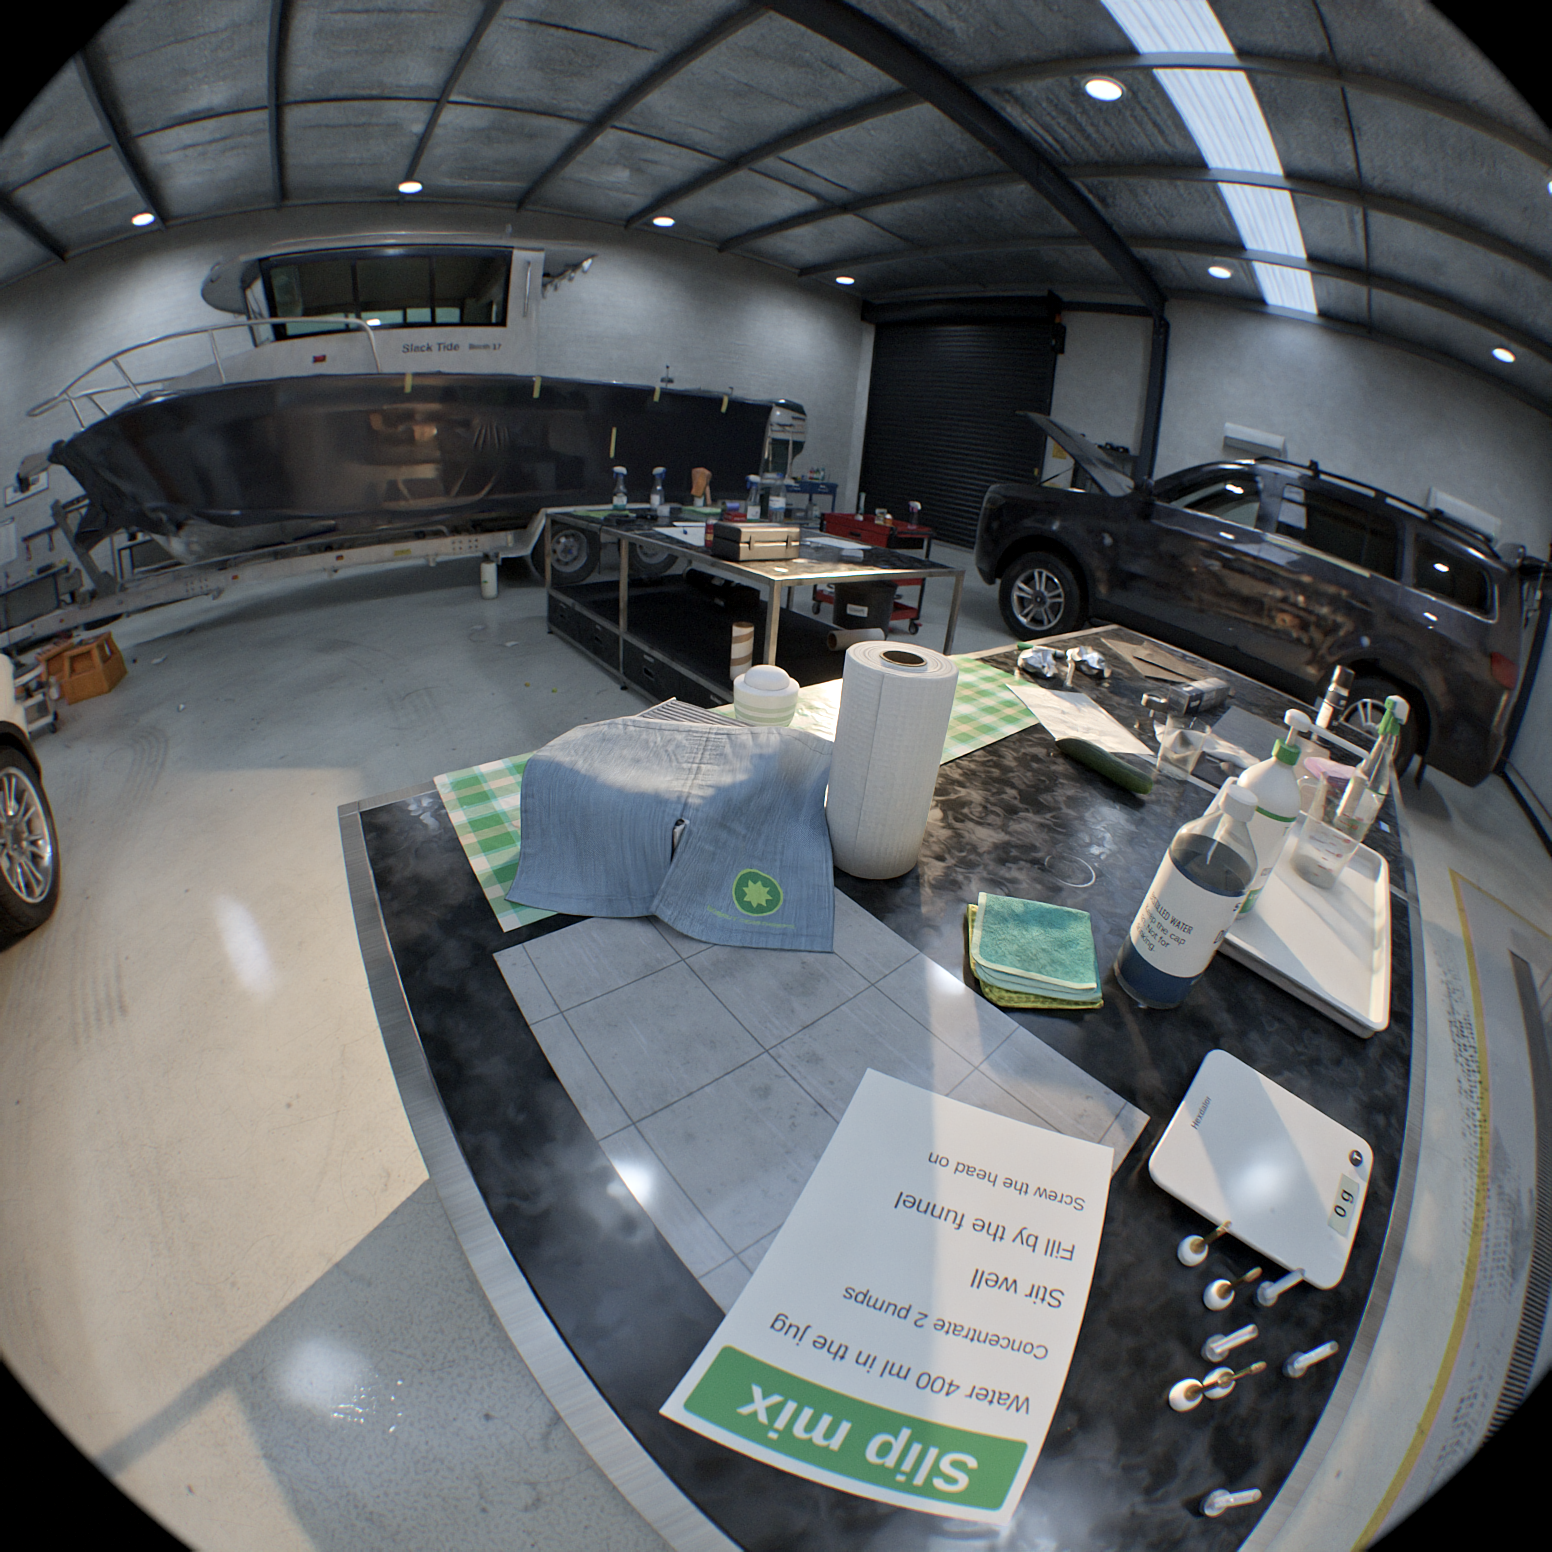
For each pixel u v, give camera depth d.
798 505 11.369
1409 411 3.906
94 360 2.869
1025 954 0.534
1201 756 0.993
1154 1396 0.174
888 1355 0.233
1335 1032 0.426
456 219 5.416
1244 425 5.926
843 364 10.549
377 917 0.509
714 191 5.790
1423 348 3.280
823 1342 0.242
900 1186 0.342
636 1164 0.344
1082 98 2.560
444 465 4.062
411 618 4.207
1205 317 5.734
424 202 4.985
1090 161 3.536
